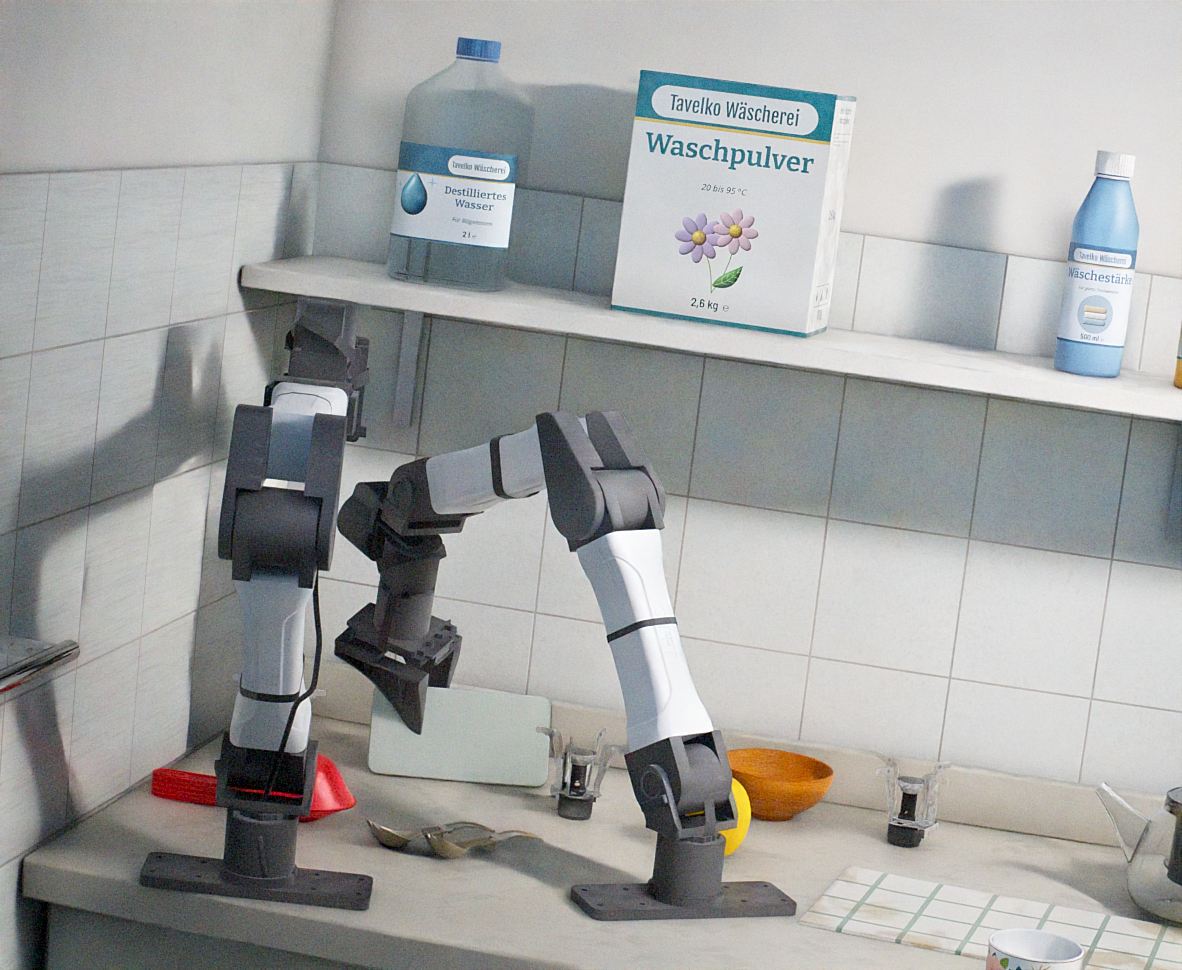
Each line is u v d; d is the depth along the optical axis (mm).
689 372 2726
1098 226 2519
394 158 2750
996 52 2670
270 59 2568
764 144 2528
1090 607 2700
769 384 2718
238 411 2048
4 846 2141
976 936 2335
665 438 2735
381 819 2447
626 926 2241
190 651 2548
